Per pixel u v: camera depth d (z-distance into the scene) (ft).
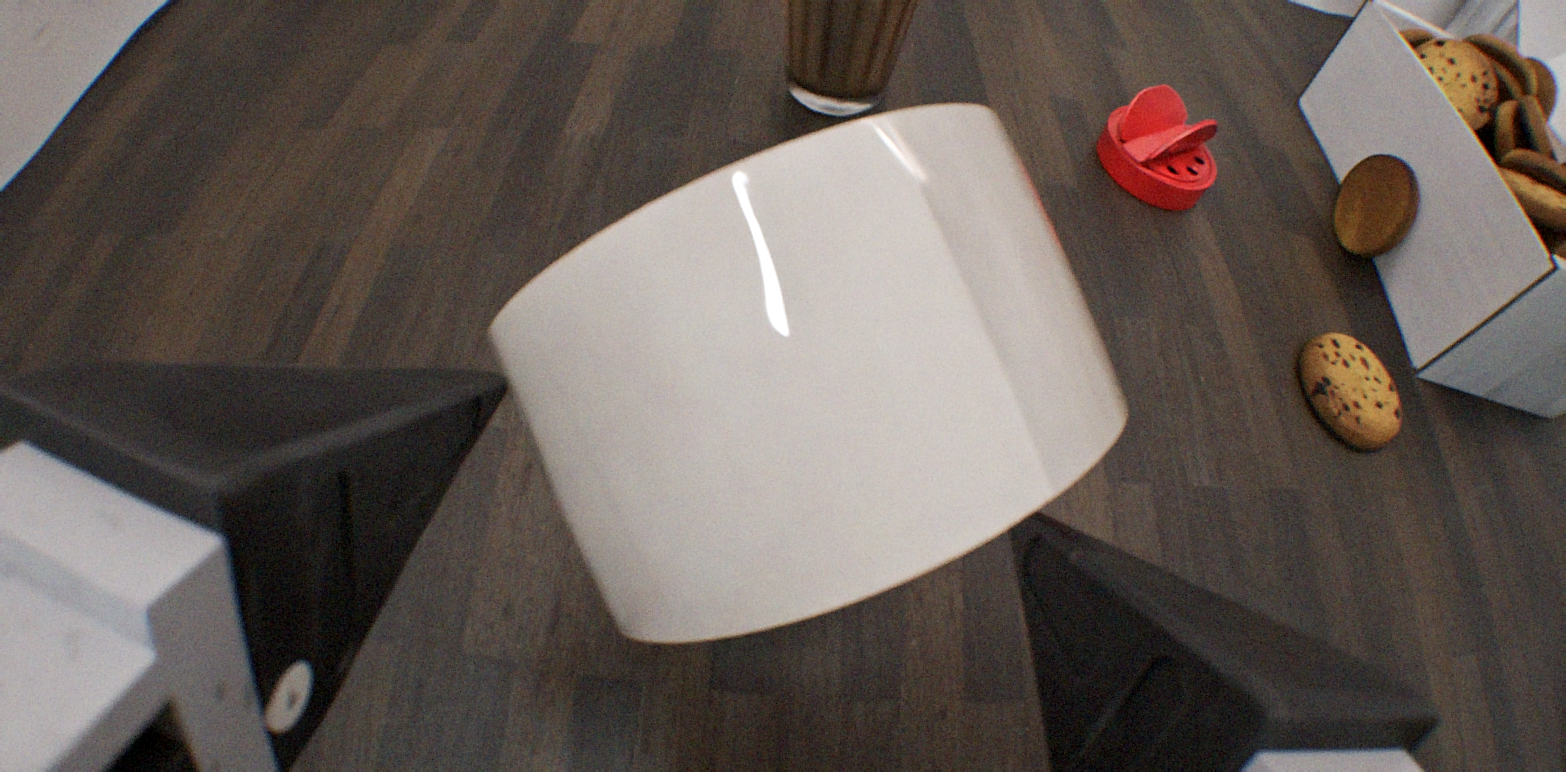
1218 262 0.983
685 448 0.238
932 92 1.142
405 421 0.206
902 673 0.644
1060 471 0.240
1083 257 0.958
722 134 1.040
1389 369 0.899
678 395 0.236
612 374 0.246
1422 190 0.908
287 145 0.997
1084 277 0.937
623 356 0.242
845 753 0.599
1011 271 0.251
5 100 0.890
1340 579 0.705
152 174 0.957
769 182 0.228
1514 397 0.857
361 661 0.604
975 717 0.621
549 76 1.105
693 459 0.237
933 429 0.228
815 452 0.227
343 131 1.017
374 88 1.081
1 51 0.855
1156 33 1.381
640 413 0.243
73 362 0.748
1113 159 1.043
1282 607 0.686
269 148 0.993
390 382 0.236
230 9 1.261
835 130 0.233
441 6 1.234
